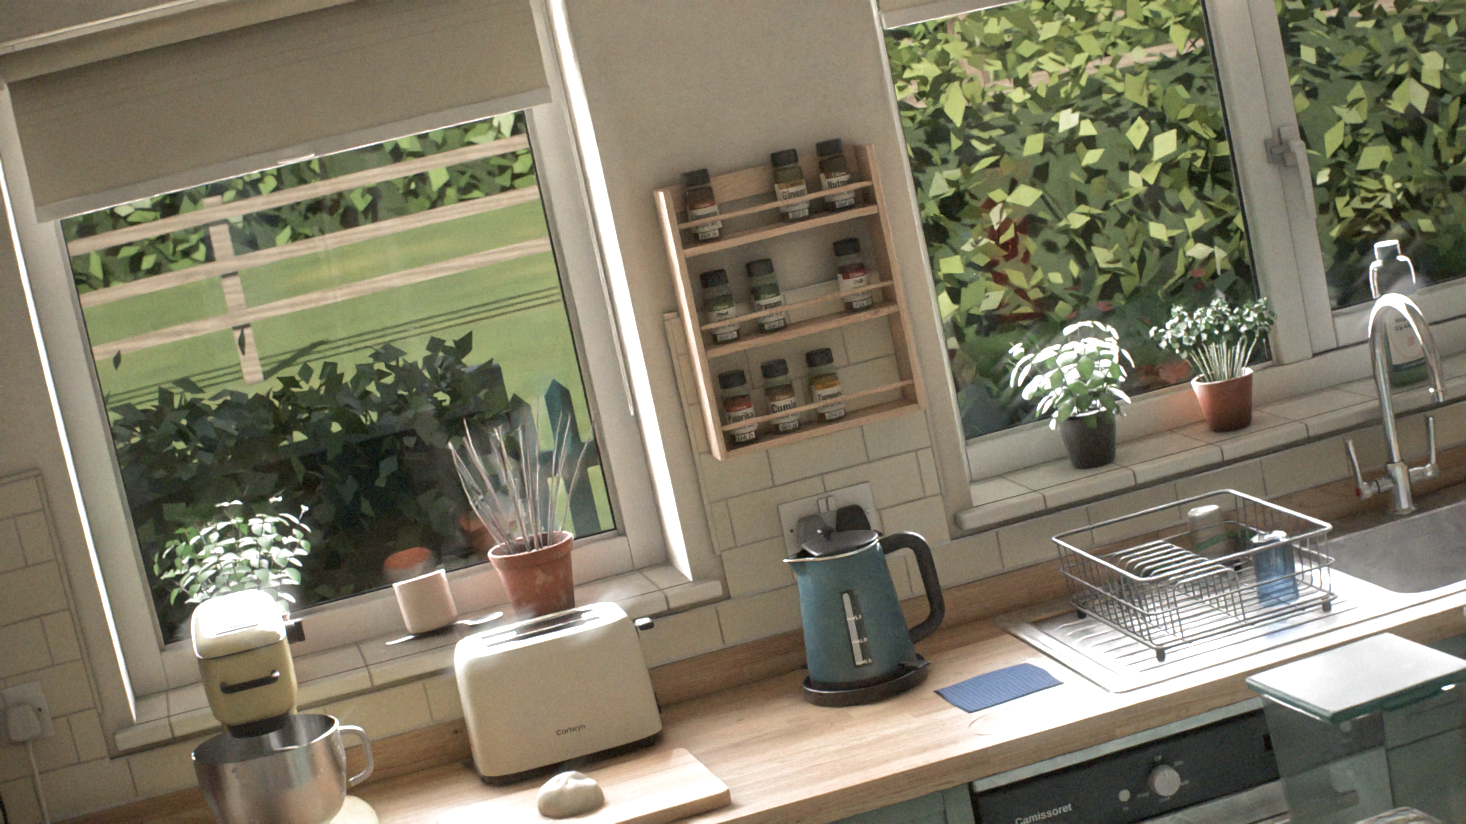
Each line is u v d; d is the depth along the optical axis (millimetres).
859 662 3676
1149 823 3462
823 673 3703
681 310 3804
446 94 3801
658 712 3705
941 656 3831
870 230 3876
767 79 3827
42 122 3668
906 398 3911
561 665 3634
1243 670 3443
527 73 3826
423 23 3782
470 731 3671
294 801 3327
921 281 3919
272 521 3838
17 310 3610
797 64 3835
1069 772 3424
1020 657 3736
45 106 3668
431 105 3798
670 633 3882
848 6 3843
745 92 3822
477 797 3615
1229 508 4070
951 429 3957
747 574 3899
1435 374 3824
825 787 3341
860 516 3896
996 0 3972
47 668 3669
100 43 3636
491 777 3645
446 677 3809
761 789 3389
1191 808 3477
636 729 3671
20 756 3674
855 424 3837
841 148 3808
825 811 3323
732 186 3816
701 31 3796
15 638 3653
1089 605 3849
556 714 3638
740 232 3821
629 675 3663
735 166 3831
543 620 3750
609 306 3862
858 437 3915
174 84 3707
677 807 3332
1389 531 4004
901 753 3414
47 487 3649
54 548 3650
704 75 3805
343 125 3771
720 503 3876
